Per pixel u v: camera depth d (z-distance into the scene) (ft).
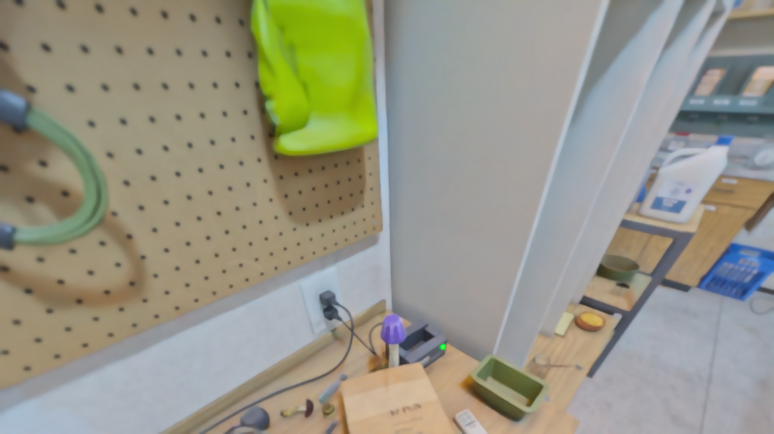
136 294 1.159
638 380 5.616
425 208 1.834
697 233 6.935
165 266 1.187
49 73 0.791
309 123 1.219
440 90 1.416
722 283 8.121
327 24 1.074
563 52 1.054
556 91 1.120
